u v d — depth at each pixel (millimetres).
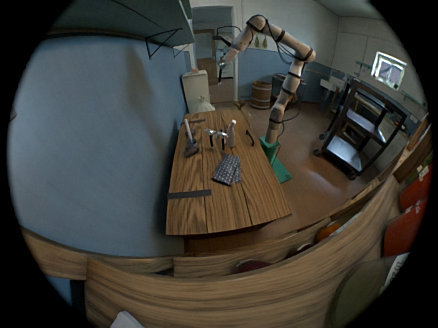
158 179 574
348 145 1099
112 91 258
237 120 881
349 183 902
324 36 1199
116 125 295
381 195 88
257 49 1657
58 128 92
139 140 438
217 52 4138
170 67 891
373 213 77
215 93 3057
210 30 2384
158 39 500
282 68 1944
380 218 64
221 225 385
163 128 729
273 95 2322
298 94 2424
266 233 754
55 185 79
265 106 2134
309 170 1123
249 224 379
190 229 376
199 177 540
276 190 466
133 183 360
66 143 115
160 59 643
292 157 1279
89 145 184
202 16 2351
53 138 81
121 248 203
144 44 396
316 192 927
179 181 528
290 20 1118
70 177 120
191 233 365
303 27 1176
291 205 886
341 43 1086
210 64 3255
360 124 648
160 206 531
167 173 712
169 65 859
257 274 77
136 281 63
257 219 390
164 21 261
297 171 1133
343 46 1086
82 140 161
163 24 289
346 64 1277
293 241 334
